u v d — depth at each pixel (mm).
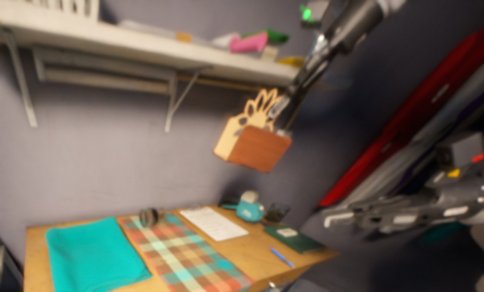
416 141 800
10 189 607
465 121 796
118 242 598
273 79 533
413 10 656
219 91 620
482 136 242
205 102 629
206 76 576
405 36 715
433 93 765
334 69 708
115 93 527
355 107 881
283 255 681
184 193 885
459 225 772
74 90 493
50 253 529
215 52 393
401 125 845
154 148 679
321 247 708
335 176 1253
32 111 490
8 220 678
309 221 1574
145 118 599
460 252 995
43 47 382
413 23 690
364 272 1345
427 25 715
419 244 1106
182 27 480
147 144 660
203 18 482
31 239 654
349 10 321
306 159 1023
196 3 459
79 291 464
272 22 539
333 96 793
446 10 699
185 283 537
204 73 532
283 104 427
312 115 825
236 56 412
